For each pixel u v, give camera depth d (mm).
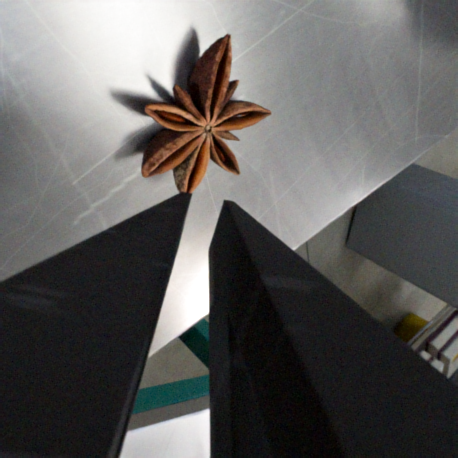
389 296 2555
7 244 91
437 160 2194
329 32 120
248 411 52
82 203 97
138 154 101
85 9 81
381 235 1825
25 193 89
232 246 61
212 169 116
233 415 52
